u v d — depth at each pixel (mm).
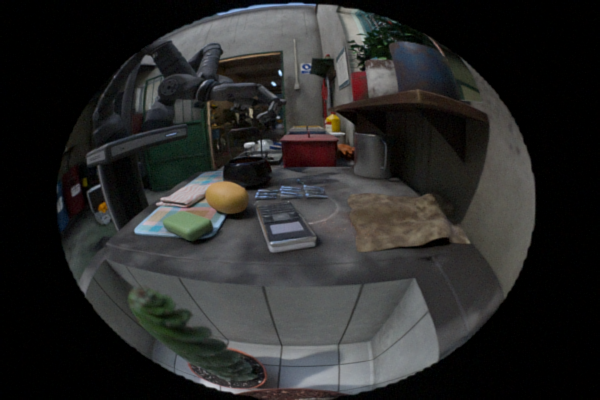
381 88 357
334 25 934
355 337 293
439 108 196
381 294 225
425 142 418
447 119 248
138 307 100
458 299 158
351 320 256
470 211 275
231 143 6416
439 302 164
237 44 1939
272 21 1691
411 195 445
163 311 110
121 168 794
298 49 2007
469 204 278
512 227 156
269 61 5923
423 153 437
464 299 153
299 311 243
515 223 149
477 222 253
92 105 1918
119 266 233
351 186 506
